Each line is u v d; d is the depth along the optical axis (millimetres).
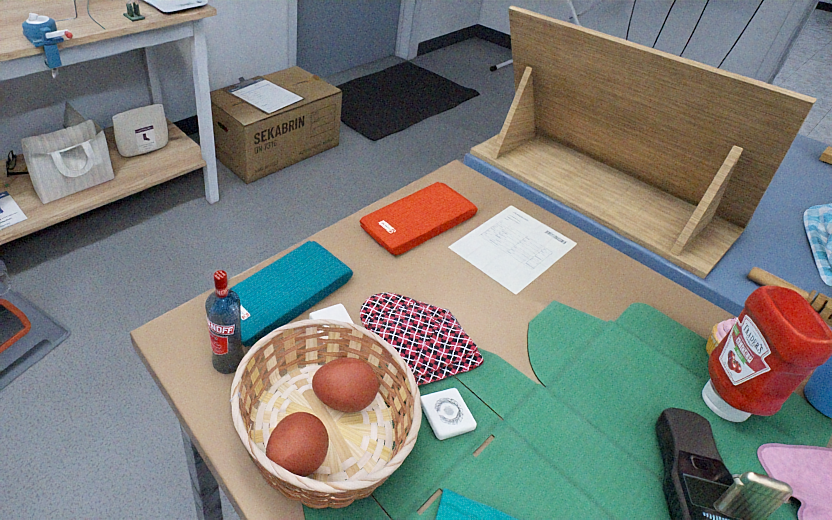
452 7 3713
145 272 1960
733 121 765
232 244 2094
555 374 671
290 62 2969
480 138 2813
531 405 635
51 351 1673
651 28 3103
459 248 861
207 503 926
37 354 1659
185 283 1920
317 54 3241
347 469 568
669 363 689
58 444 1435
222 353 639
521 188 1015
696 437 580
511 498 549
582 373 673
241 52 2740
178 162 2171
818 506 536
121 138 2124
